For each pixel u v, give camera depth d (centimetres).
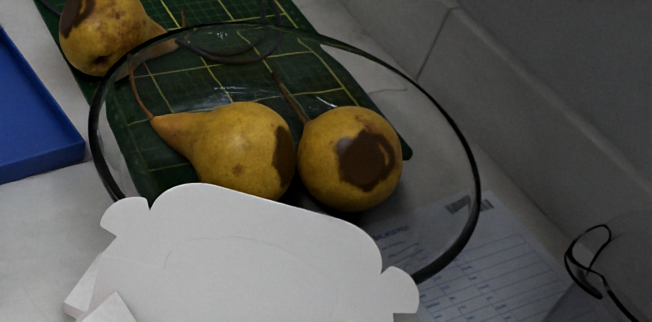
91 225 58.8
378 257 35.1
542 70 63.7
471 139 69.4
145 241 37.0
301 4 78.5
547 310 58.8
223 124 55.9
